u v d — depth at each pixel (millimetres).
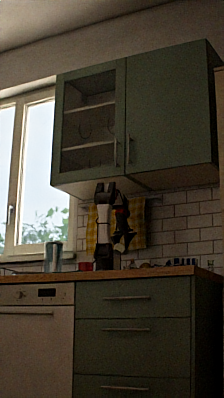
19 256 3743
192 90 2863
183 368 2256
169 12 3484
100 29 3730
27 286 2742
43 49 3947
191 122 2821
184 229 3066
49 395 2532
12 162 3984
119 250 2938
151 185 3120
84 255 3338
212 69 2930
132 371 2363
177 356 2282
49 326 2626
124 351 2406
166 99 2927
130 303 2450
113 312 2480
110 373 2411
